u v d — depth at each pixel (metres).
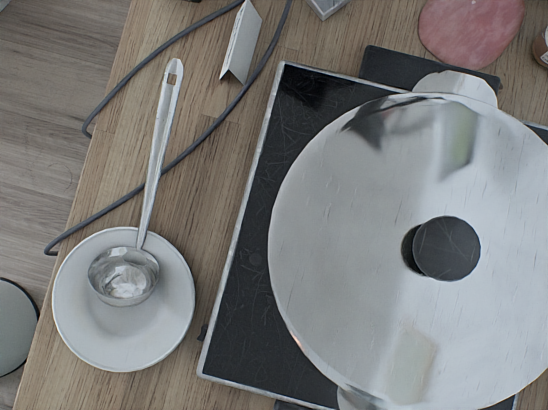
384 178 0.370
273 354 0.504
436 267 0.332
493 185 0.370
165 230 0.565
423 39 0.577
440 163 0.371
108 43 1.512
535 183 0.376
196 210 0.567
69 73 1.506
